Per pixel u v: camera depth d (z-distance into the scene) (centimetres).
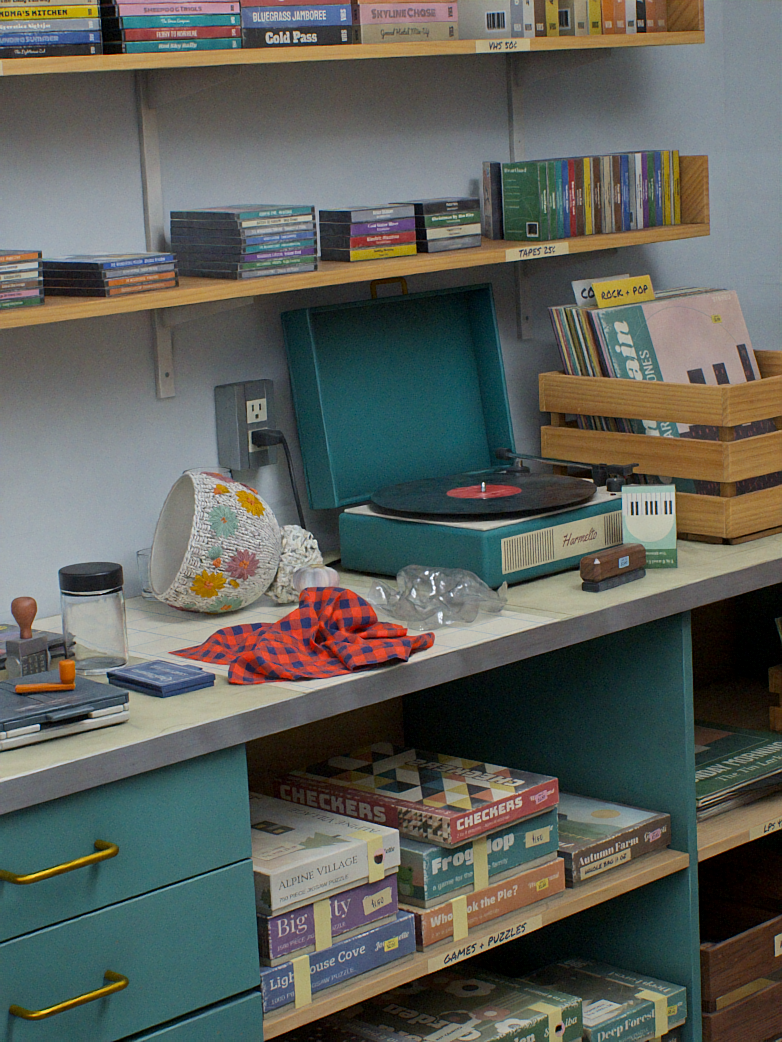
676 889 325.4
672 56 389.7
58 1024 248.5
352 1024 299.5
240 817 263.4
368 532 324.1
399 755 317.4
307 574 297.5
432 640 283.7
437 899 292.7
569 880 310.7
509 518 315.6
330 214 326.1
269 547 303.6
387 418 341.5
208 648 284.8
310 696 267.1
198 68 307.2
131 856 253.2
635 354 348.9
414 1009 311.3
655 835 321.6
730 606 410.6
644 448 341.1
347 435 336.2
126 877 253.0
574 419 381.3
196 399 327.1
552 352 376.2
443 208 334.3
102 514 317.8
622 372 346.2
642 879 316.4
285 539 308.4
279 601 309.7
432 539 315.8
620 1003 321.7
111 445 317.7
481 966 354.5
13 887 242.9
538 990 315.6
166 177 319.9
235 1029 265.8
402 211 328.4
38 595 311.7
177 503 312.4
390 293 350.6
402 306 344.5
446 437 349.4
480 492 327.7
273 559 304.8
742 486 357.7
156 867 255.7
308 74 335.6
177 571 312.7
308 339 326.3
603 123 379.5
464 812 291.8
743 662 412.1
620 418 346.0
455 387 351.1
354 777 308.5
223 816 261.7
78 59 280.8
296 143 335.3
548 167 343.9
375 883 283.5
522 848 302.5
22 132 303.3
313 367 326.5
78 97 308.7
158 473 323.7
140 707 263.9
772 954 342.6
